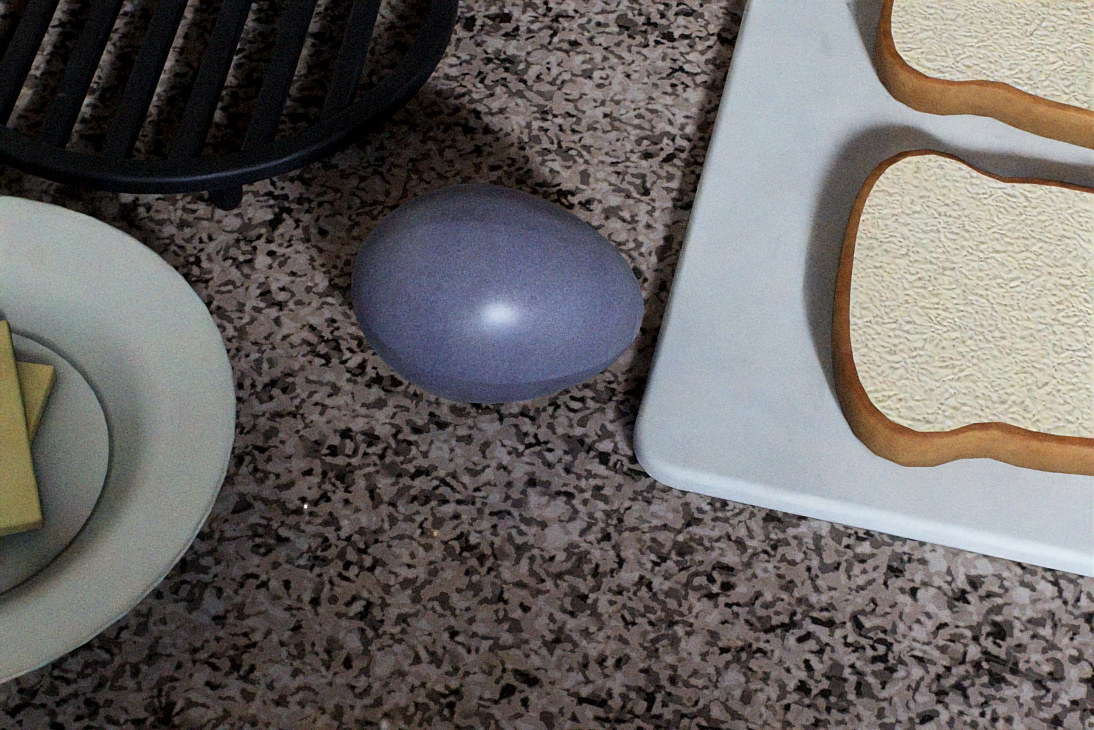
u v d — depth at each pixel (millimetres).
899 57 629
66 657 509
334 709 503
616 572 532
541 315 526
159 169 593
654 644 518
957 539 535
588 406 566
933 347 555
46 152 595
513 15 668
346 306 586
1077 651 522
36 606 497
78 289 563
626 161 627
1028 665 518
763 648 519
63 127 603
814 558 537
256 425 558
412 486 547
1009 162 620
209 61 623
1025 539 532
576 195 617
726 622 523
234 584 525
